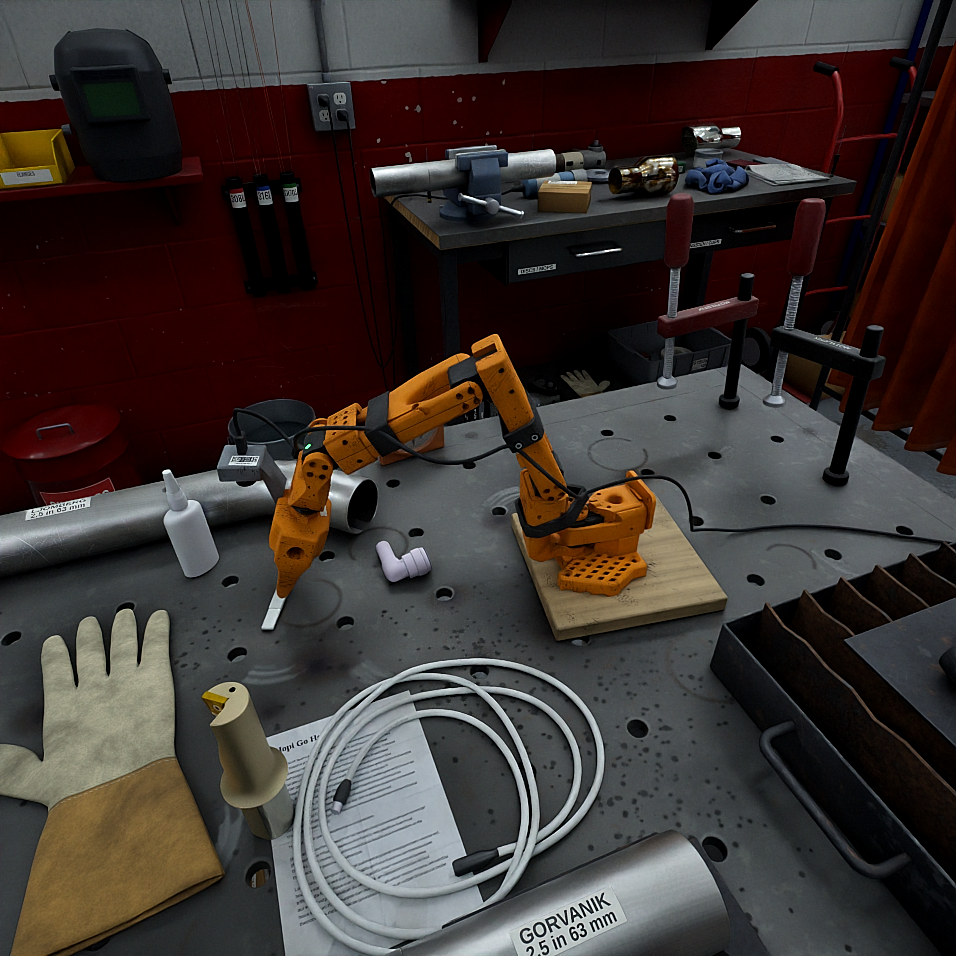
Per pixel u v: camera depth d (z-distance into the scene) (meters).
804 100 2.382
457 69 1.919
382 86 1.874
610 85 2.103
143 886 0.432
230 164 1.847
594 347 2.663
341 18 1.751
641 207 1.734
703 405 0.938
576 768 0.496
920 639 0.503
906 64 2.324
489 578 0.668
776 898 0.427
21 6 1.520
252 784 0.420
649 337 2.571
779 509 0.747
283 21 1.710
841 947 0.405
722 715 0.536
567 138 2.149
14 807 0.486
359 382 2.370
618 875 0.362
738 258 2.674
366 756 0.512
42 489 1.832
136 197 1.810
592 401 0.953
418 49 1.855
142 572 0.685
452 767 0.504
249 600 0.650
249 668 0.583
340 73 1.820
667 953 0.342
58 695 0.551
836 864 0.443
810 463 0.818
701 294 2.630
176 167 1.618
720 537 0.711
